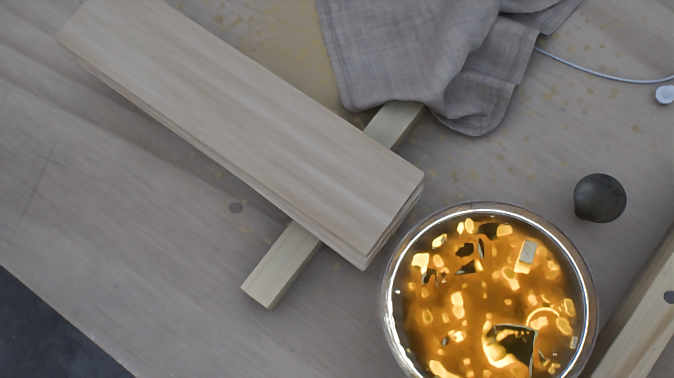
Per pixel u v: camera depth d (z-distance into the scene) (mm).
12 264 482
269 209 484
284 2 524
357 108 481
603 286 461
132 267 478
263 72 438
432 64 468
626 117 490
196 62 442
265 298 447
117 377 1243
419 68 488
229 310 468
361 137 424
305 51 513
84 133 505
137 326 468
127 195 491
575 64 502
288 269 451
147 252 480
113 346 465
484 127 489
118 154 499
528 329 391
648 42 503
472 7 477
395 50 507
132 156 499
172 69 441
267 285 449
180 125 431
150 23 450
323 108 430
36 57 522
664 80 494
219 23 522
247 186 489
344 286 469
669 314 411
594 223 472
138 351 464
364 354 457
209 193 489
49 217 490
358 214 412
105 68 443
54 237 486
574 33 508
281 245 455
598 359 412
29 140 505
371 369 454
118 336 467
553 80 499
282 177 420
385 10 510
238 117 431
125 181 494
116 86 468
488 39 496
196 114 433
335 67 507
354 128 426
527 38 482
